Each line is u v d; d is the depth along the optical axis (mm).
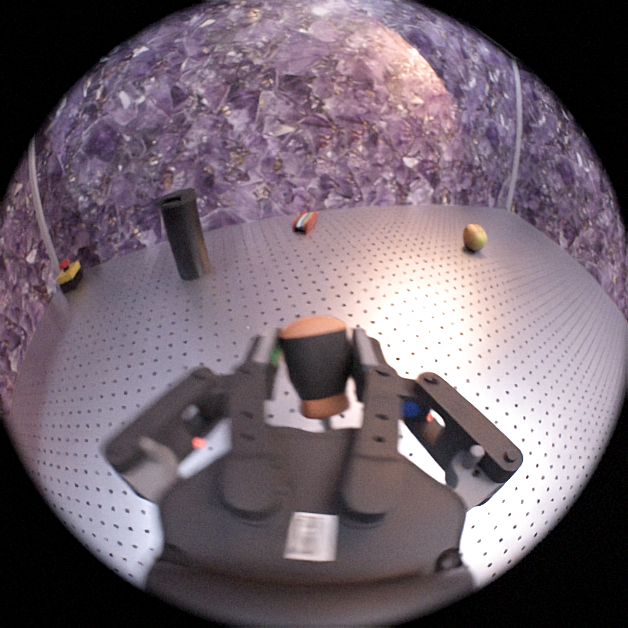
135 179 493
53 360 311
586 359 278
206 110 451
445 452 74
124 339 364
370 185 726
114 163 436
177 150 493
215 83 406
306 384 119
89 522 122
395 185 747
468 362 327
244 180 610
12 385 220
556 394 248
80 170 390
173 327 386
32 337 352
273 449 66
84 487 161
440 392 85
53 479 142
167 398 80
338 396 124
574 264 588
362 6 277
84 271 566
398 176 727
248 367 99
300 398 126
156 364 329
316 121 555
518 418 239
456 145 688
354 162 663
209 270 509
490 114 603
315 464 61
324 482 56
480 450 57
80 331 375
